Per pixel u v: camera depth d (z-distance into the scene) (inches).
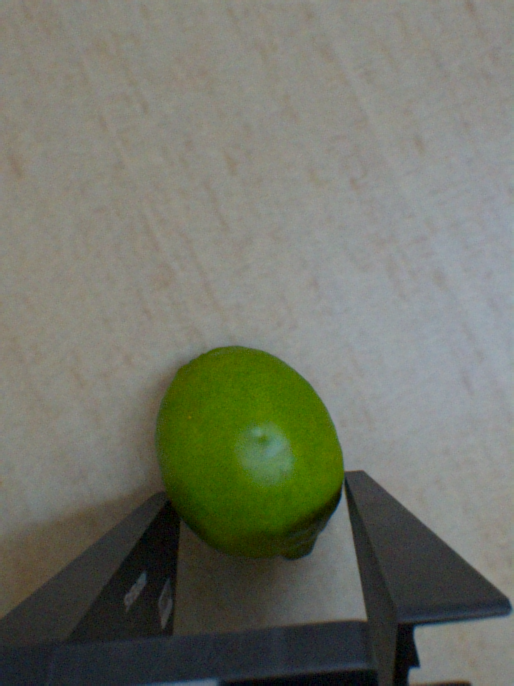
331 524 8.44
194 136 8.72
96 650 3.73
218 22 8.79
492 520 8.39
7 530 8.52
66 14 8.84
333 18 8.75
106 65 8.79
